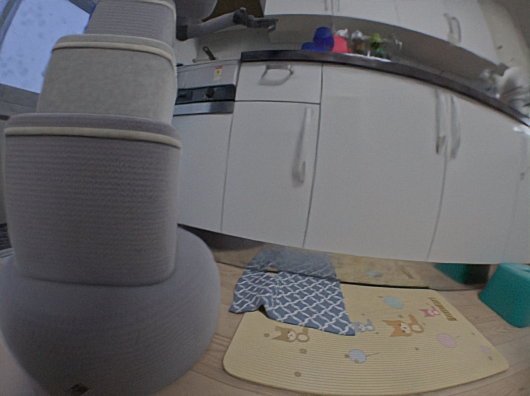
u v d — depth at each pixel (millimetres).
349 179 522
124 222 222
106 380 130
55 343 105
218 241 713
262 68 547
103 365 133
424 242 476
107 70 198
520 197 339
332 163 530
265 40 1105
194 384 220
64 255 179
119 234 220
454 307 401
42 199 157
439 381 173
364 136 499
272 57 522
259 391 226
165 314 223
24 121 125
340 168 526
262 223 595
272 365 278
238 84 571
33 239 152
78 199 186
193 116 619
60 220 174
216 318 370
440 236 459
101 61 189
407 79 440
